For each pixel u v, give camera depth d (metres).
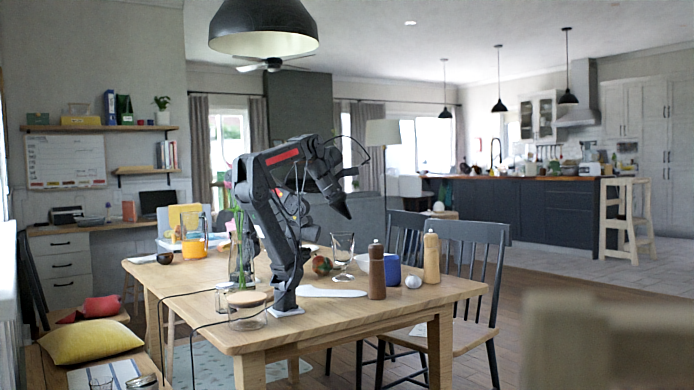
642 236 6.963
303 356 3.063
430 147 14.031
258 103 8.050
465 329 2.080
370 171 9.266
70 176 4.109
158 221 2.992
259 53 2.122
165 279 1.890
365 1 4.836
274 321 1.344
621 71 7.731
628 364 0.257
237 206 1.673
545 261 5.563
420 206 8.216
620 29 6.148
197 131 7.556
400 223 2.805
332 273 1.906
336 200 1.464
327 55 7.246
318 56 7.293
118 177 4.321
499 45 6.866
